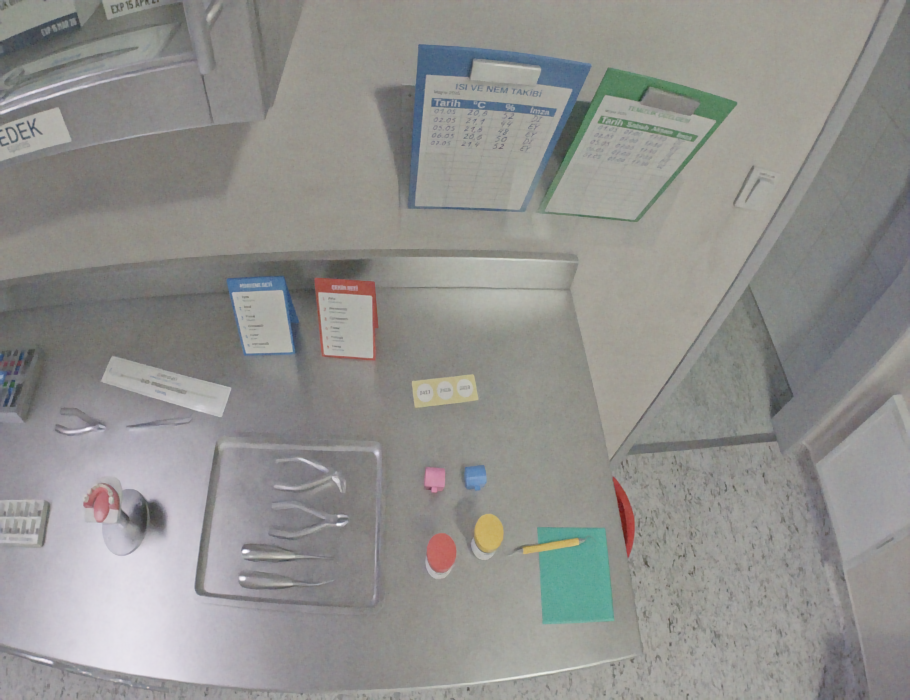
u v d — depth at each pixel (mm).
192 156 674
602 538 713
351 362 828
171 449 724
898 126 1143
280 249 843
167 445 727
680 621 1508
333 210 790
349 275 878
